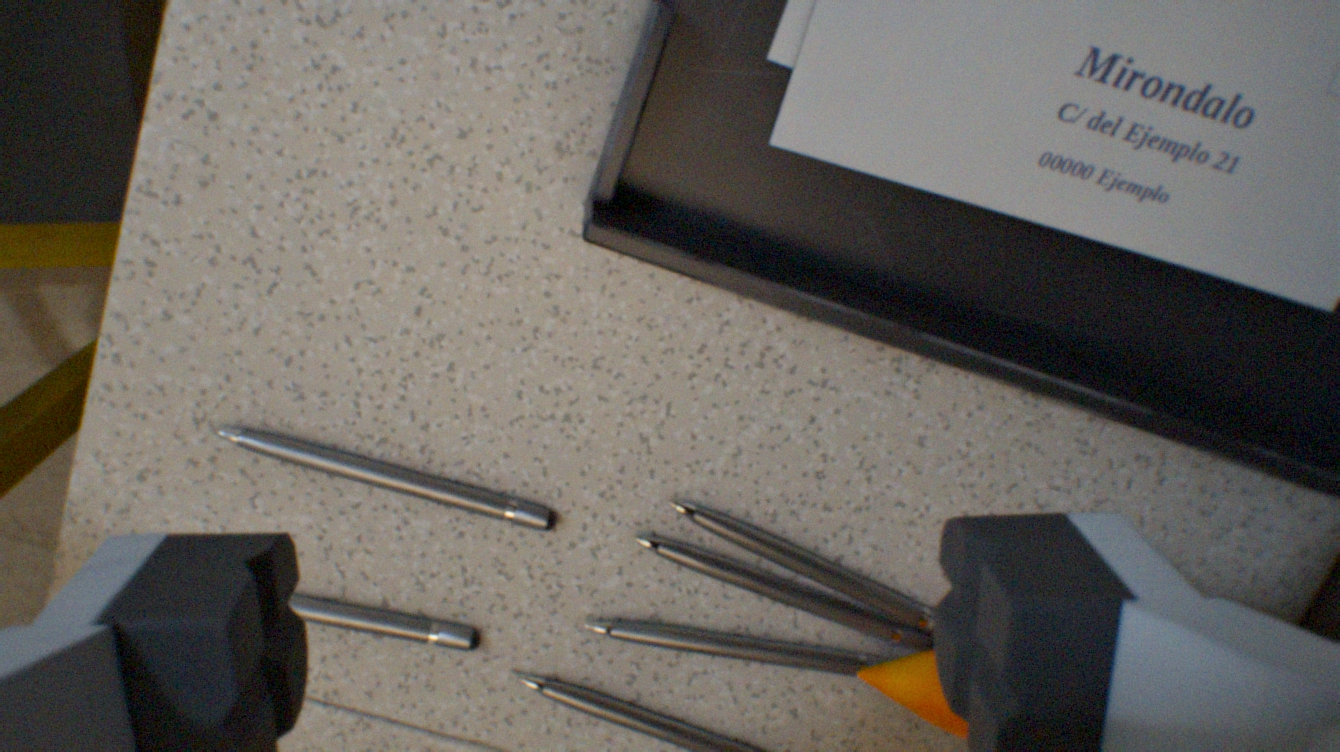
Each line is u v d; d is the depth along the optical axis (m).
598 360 0.427
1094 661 0.086
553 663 0.471
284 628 0.099
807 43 0.379
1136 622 0.083
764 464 0.443
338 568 0.453
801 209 0.404
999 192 0.398
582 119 0.397
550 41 0.388
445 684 0.472
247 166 0.400
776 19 0.382
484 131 0.398
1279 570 0.465
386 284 0.415
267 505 0.443
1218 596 0.468
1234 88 0.388
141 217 0.405
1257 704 0.075
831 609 0.456
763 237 0.407
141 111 1.036
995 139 0.392
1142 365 0.427
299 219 0.406
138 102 1.030
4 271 1.322
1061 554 0.090
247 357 0.423
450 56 0.389
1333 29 0.382
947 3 0.376
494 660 0.469
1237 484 0.451
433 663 0.469
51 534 1.435
